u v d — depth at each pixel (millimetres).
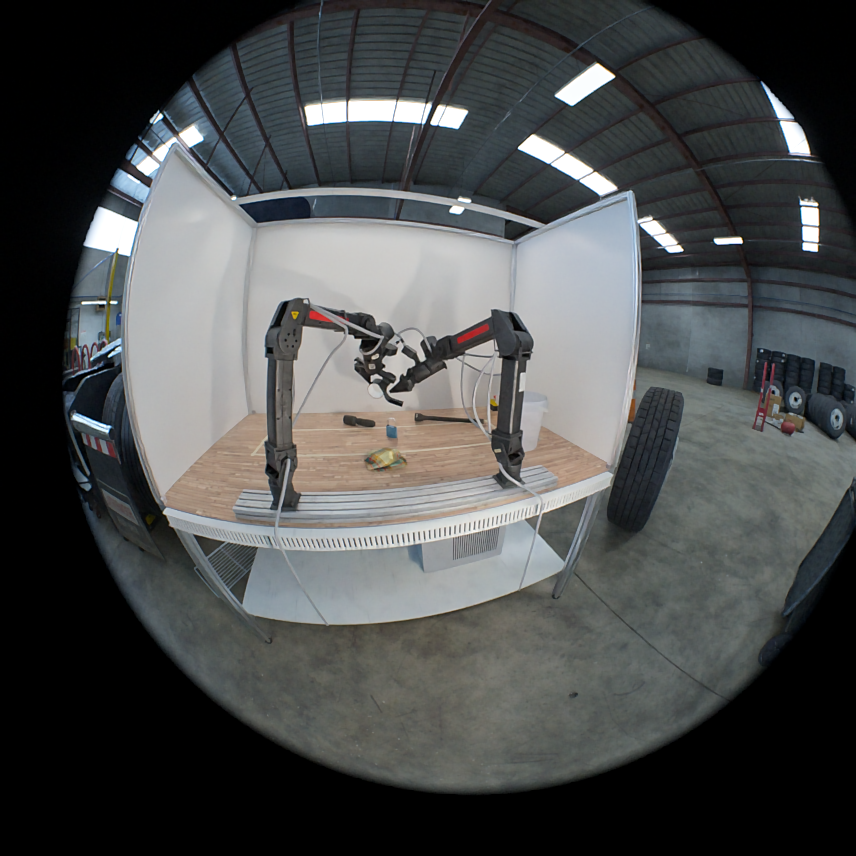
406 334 1261
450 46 2203
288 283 976
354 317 602
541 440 1039
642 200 7647
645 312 15670
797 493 859
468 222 10739
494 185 9671
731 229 5299
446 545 909
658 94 2189
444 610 711
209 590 440
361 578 802
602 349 863
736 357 9261
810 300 3687
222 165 3536
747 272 6975
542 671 523
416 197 871
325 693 279
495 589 831
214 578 319
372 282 1144
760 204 3247
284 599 552
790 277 4771
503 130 5837
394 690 404
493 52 2423
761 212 3596
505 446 633
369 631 681
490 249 1340
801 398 3133
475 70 3141
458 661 596
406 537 491
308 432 913
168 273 304
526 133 5809
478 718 305
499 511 586
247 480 509
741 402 5429
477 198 10622
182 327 431
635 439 1171
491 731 236
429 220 10072
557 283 1078
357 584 764
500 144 6645
